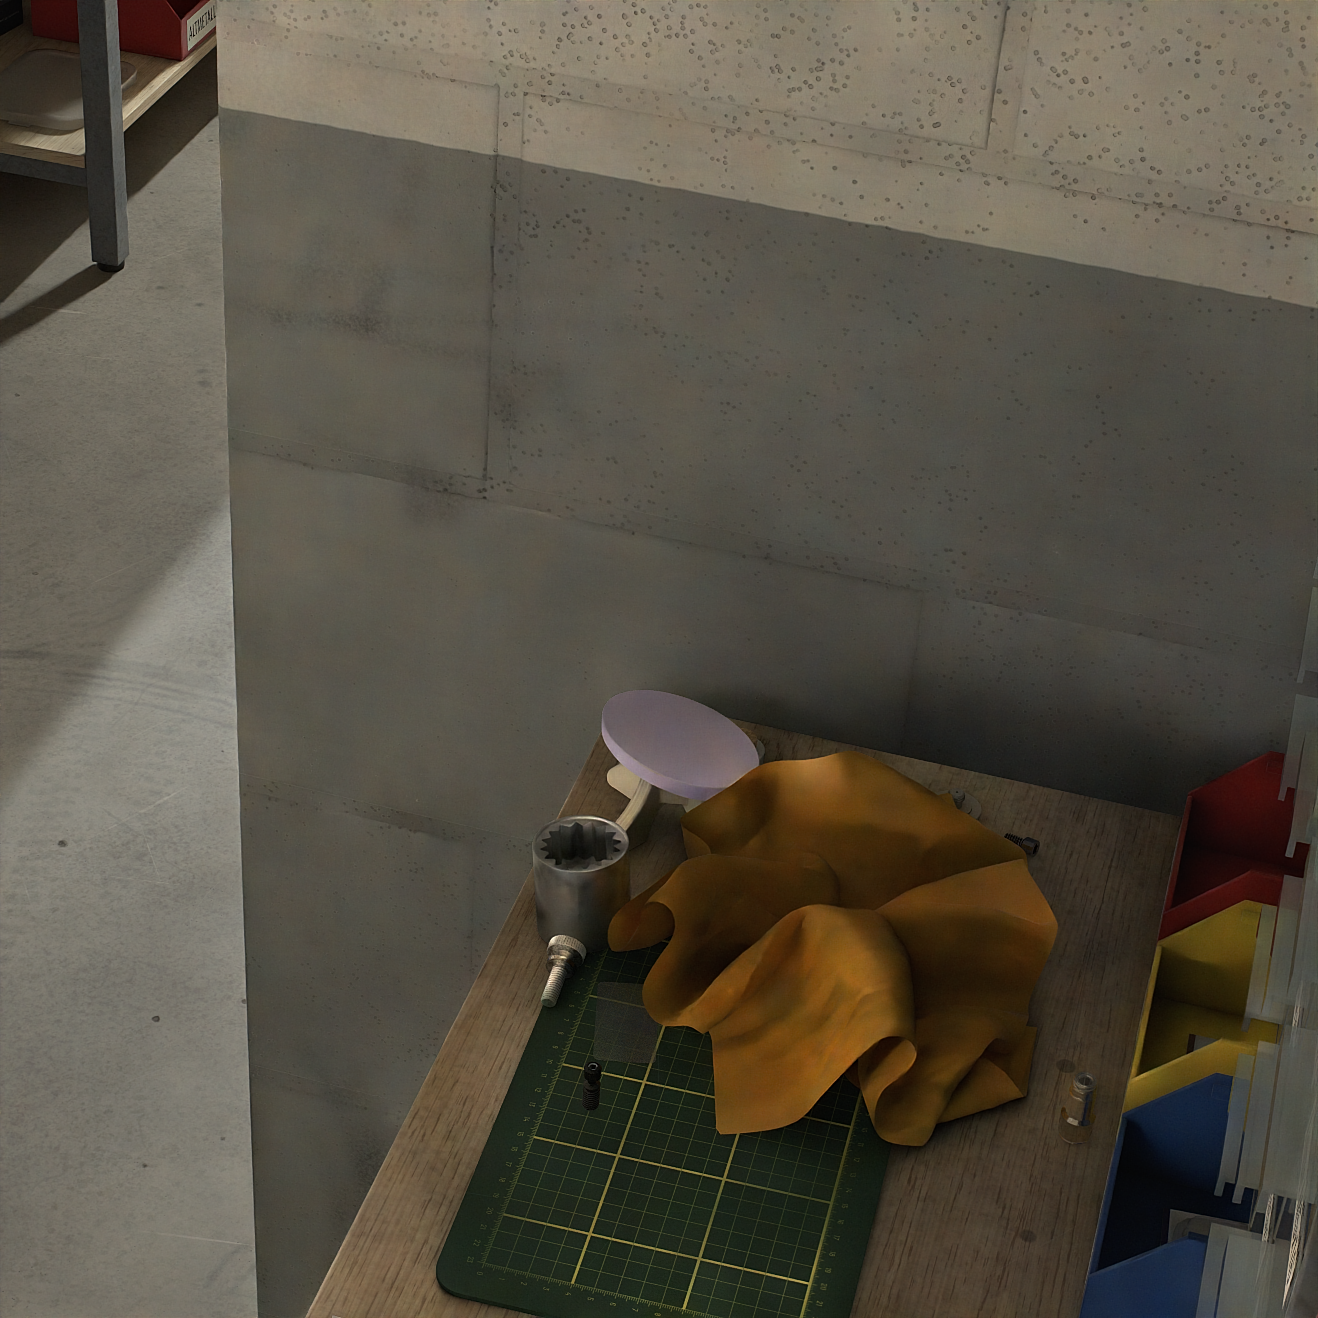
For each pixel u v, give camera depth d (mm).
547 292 1469
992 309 1402
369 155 1452
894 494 1479
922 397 1441
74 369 3574
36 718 2974
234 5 1424
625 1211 1241
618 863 1360
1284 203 1330
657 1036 1335
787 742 1536
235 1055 2578
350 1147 1883
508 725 1639
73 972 2655
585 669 1600
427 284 1486
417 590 1602
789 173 1391
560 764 1645
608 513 1538
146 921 2721
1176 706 1503
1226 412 1398
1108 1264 1232
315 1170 1906
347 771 1694
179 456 3419
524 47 1392
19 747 2931
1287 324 1362
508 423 1523
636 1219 1238
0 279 3757
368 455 1560
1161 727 1513
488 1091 1301
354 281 1497
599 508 1538
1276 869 1466
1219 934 1346
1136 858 1473
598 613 1576
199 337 3661
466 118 1424
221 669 3067
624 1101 1298
